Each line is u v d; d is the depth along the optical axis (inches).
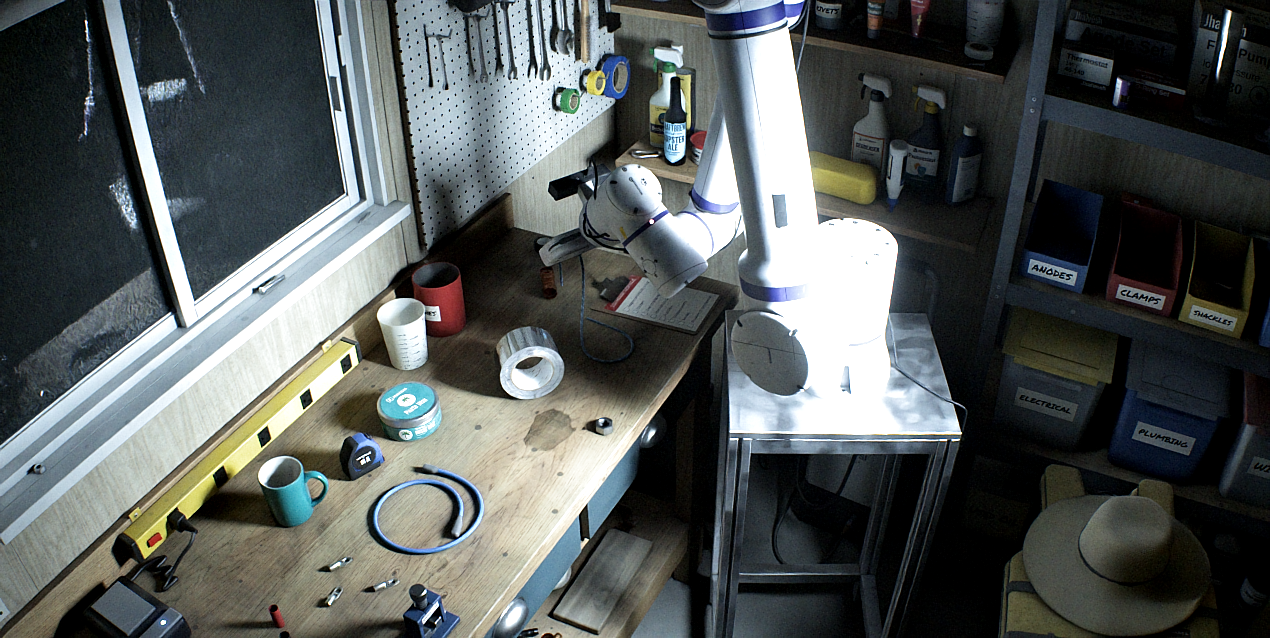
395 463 68.26
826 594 101.30
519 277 87.03
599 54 99.67
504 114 87.13
